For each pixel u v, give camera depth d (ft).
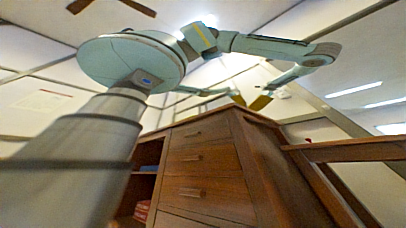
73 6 5.239
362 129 2.063
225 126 1.893
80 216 0.402
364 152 1.189
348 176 1.898
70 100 5.878
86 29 7.311
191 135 2.175
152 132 3.296
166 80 1.367
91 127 0.625
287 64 9.960
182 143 2.302
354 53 9.084
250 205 1.107
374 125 17.166
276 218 0.954
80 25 7.107
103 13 6.581
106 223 0.470
